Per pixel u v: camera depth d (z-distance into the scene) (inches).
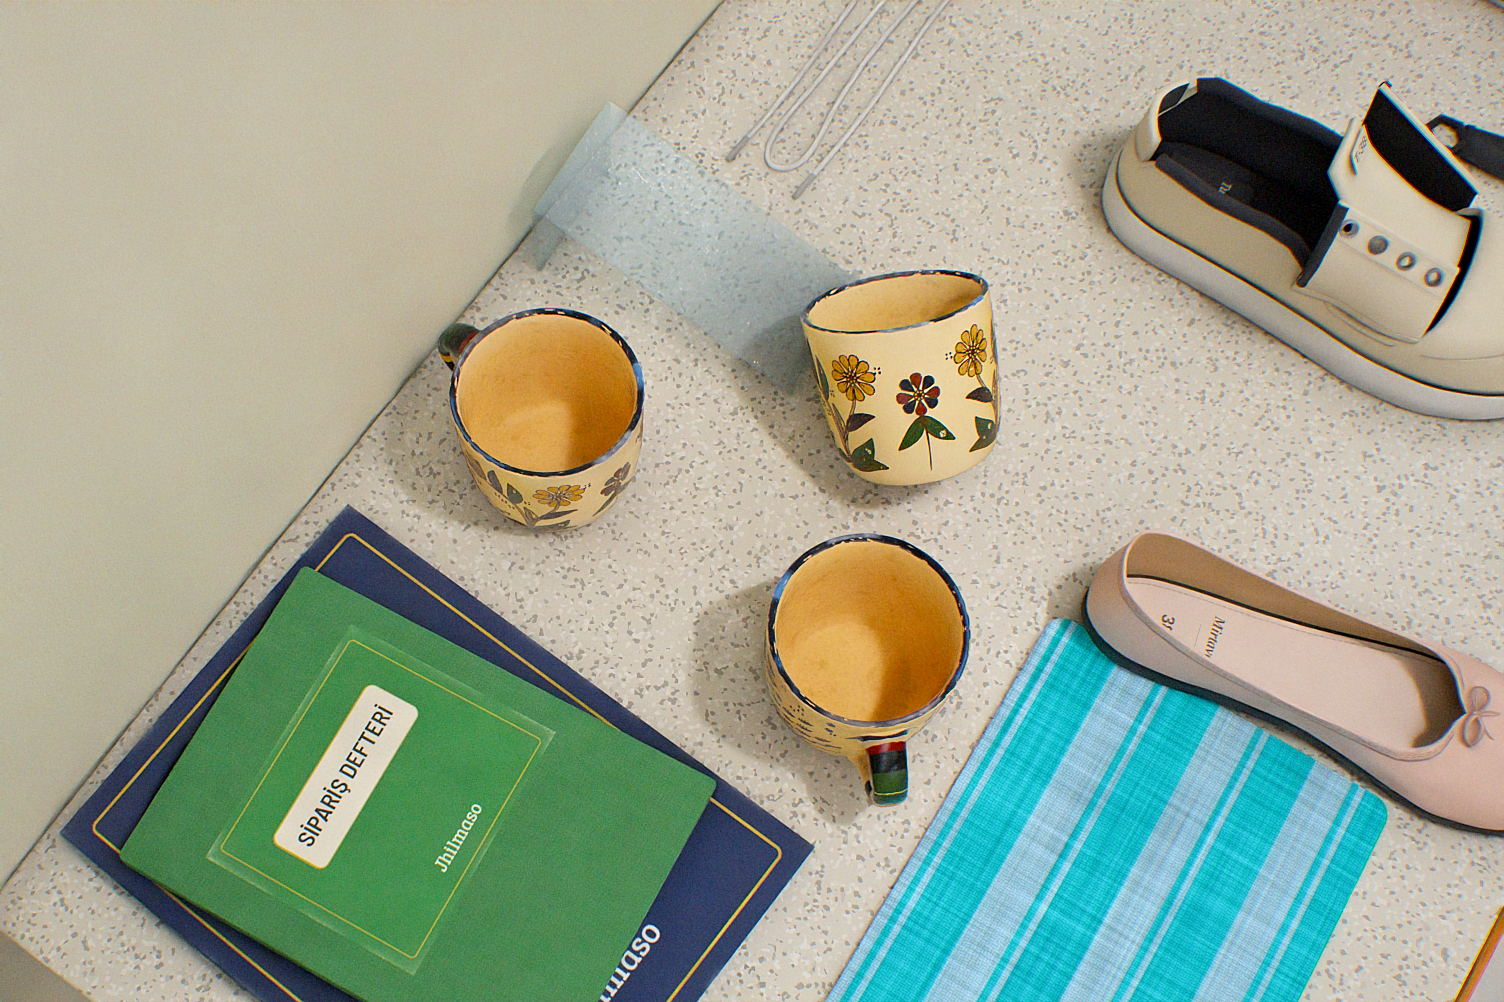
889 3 42.26
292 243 31.56
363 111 31.06
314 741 35.24
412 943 33.89
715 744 36.22
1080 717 36.19
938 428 35.26
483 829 34.61
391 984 33.64
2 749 32.58
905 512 37.84
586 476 35.02
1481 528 37.55
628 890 34.18
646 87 41.60
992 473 38.12
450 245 37.29
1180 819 35.45
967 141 40.92
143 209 27.00
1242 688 35.06
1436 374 37.16
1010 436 38.40
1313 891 34.90
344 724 35.35
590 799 34.79
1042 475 38.09
